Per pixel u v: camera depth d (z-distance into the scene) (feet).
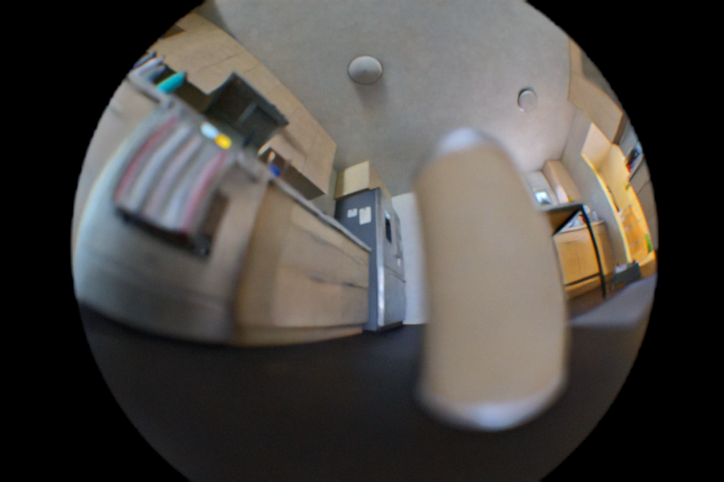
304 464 0.247
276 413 0.614
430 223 1.274
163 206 0.820
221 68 1.546
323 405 0.843
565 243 3.666
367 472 0.239
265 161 4.222
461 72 3.178
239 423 0.379
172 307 0.920
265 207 2.575
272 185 2.733
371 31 2.223
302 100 4.768
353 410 0.810
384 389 1.164
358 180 7.850
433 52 2.714
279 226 2.827
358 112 5.529
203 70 1.098
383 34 2.318
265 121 3.437
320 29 2.014
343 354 2.401
